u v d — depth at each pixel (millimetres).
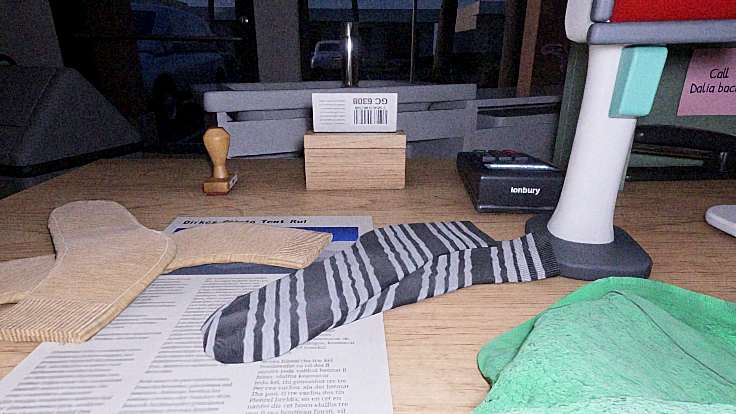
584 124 288
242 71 2319
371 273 281
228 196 447
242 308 243
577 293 235
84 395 189
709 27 208
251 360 207
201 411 180
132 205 420
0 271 279
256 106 910
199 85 1148
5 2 2128
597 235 309
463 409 182
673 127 492
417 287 270
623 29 214
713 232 363
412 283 275
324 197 445
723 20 207
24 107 1149
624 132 277
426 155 1327
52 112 1142
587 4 239
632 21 214
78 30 2237
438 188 476
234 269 296
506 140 1215
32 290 255
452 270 292
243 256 301
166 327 234
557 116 1291
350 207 417
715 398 169
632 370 159
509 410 114
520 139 1234
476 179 399
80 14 2214
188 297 262
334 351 215
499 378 150
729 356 205
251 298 253
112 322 239
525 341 172
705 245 338
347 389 191
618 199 442
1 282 266
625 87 243
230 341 216
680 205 425
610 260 286
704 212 407
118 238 310
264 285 276
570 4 274
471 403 185
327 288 263
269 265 301
